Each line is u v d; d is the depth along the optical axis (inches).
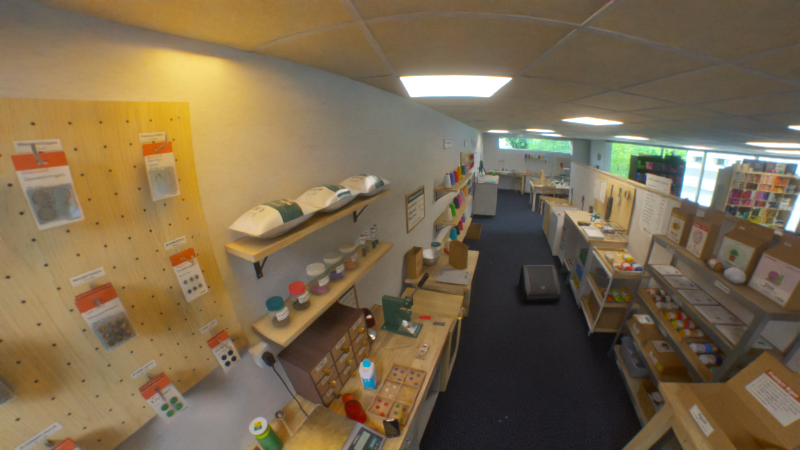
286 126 31.34
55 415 6.80
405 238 79.32
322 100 37.70
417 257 79.57
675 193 148.16
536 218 233.12
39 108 6.82
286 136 31.66
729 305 30.22
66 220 8.17
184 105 16.38
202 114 19.22
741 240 26.54
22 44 5.68
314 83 35.11
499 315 102.32
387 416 30.10
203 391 18.65
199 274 18.42
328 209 32.73
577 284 105.51
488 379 69.32
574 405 52.39
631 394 46.15
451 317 62.97
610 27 16.86
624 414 44.46
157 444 12.78
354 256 42.26
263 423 21.83
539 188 248.30
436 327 51.85
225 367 19.92
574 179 173.75
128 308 12.50
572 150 313.97
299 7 16.26
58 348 7.76
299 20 18.59
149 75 13.31
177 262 16.26
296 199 33.55
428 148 96.09
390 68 38.94
